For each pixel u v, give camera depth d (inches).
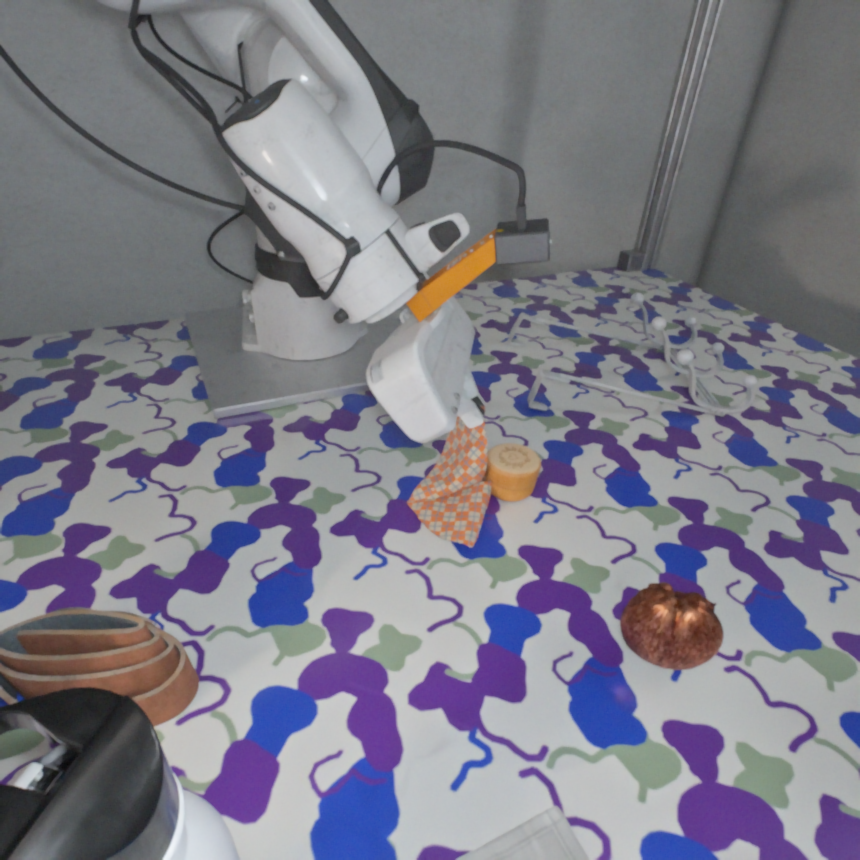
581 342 36.62
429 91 47.55
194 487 23.16
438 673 16.90
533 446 26.78
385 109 19.62
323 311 30.87
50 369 30.34
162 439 25.73
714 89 59.65
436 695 16.32
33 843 5.33
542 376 28.19
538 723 15.80
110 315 45.95
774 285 64.81
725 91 60.38
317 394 28.91
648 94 56.60
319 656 17.16
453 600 19.14
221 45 25.22
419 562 20.46
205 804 8.18
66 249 42.32
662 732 15.77
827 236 58.74
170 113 40.76
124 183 41.75
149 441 25.56
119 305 45.86
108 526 21.13
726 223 68.52
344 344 32.50
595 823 13.83
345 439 26.46
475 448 22.14
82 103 38.39
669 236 67.72
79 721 6.22
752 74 60.74
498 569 20.37
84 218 41.80
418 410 17.77
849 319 58.50
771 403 31.33
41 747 14.61
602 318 40.10
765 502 24.25
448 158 51.23
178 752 14.68
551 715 16.01
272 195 16.96
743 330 39.63
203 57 39.91
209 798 13.84
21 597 18.35
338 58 18.88
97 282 44.33
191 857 7.26
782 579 20.68
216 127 16.64
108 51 37.59
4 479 22.97
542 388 31.40
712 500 24.18
